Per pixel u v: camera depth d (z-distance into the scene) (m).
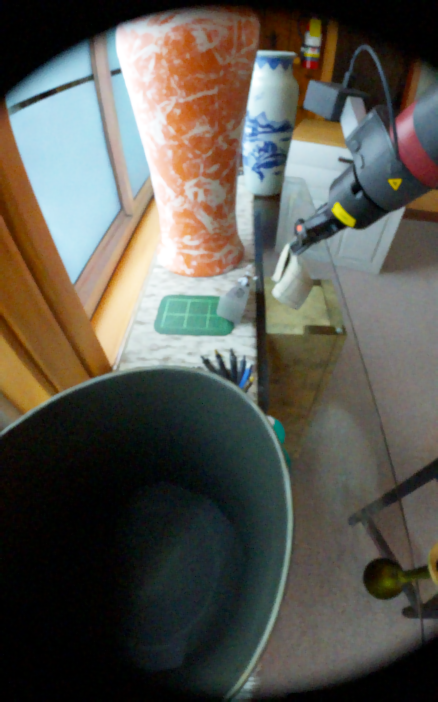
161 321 0.668
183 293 0.735
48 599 0.237
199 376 0.223
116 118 0.802
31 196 0.345
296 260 0.492
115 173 0.921
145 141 0.577
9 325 0.338
